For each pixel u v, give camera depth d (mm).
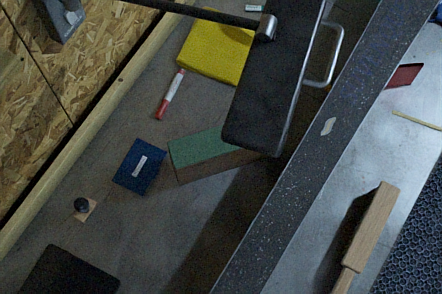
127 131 1352
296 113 1374
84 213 1268
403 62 1423
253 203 1299
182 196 1302
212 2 1473
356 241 1210
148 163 1314
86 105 1333
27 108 1106
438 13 1448
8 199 1230
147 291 1231
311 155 1192
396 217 1292
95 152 1334
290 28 859
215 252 1261
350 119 1219
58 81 1159
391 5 1311
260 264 1117
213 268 1249
